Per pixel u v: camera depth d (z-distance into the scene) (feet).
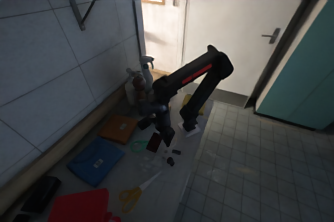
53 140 2.075
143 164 2.171
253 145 5.747
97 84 2.490
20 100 1.604
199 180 4.778
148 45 8.226
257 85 7.216
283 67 5.076
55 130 2.055
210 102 3.163
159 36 7.624
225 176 4.888
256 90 7.398
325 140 6.016
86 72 2.225
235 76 6.273
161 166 2.157
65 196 1.702
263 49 5.253
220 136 6.006
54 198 1.849
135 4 2.686
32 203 1.662
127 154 2.276
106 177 2.029
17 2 1.385
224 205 4.309
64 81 1.962
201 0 4.990
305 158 5.433
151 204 1.818
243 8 4.727
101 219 1.563
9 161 1.695
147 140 2.462
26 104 1.662
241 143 5.797
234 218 4.103
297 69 4.933
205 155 5.402
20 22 1.434
